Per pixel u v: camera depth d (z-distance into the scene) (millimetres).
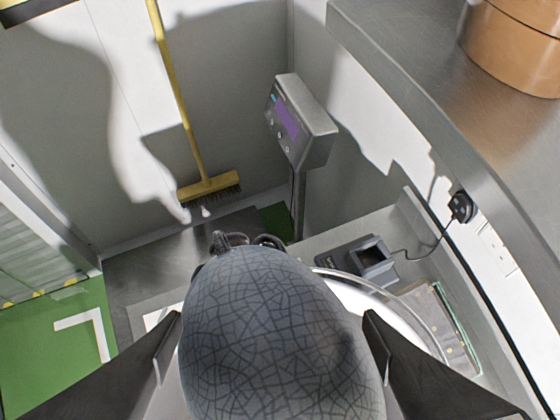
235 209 1742
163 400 345
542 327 445
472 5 210
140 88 1011
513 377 484
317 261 648
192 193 1407
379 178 843
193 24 914
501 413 68
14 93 817
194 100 1138
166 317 127
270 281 140
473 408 72
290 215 1715
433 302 601
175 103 1115
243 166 1525
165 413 348
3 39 692
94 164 1167
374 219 709
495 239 469
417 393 84
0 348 1359
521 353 506
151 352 103
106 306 1497
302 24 927
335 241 686
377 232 693
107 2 755
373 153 827
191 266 1536
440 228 662
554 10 161
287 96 852
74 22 754
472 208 486
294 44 1041
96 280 1565
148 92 1036
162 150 1258
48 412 68
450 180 583
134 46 891
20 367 1318
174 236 1617
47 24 722
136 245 1646
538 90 206
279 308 129
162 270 1527
